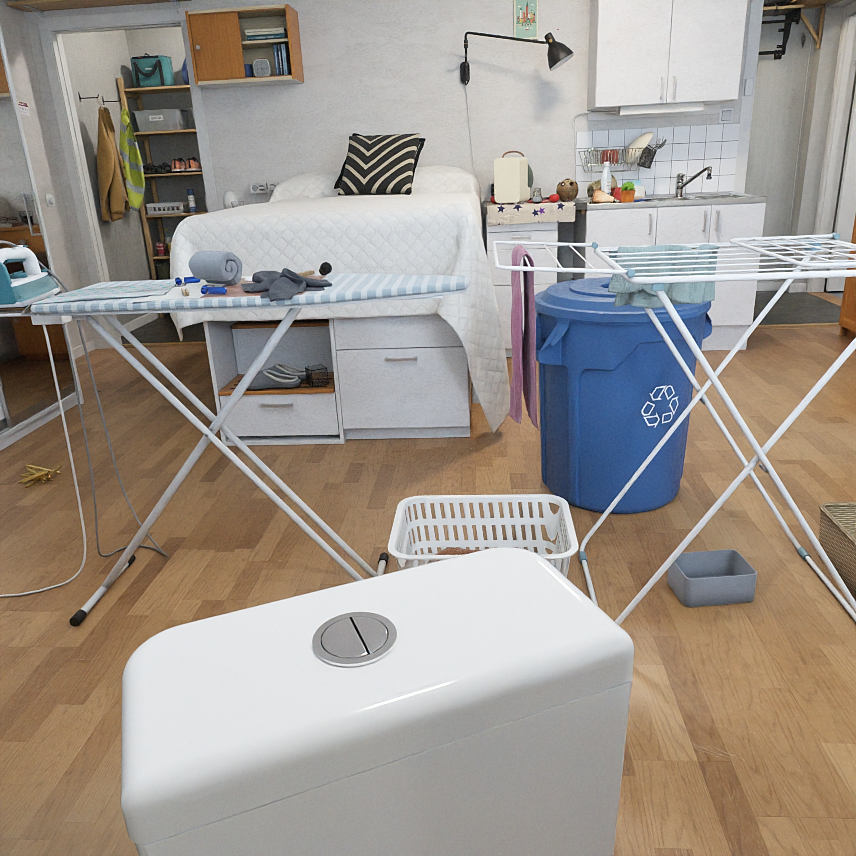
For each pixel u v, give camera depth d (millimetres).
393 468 2959
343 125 4638
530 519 2172
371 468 2970
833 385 3699
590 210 4147
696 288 1938
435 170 4261
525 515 2170
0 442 3364
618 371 2291
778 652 1777
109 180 5249
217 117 4675
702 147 4525
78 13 4520
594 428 2391
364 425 3203
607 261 1758
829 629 1851
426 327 3028
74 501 2802
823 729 1537
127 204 5466
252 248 2922
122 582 2226
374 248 2887
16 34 4464
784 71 5601
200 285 1870
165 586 2193
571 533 1936
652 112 4197
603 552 2260
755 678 1694
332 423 3213
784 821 1333
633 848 1296
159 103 6008
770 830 1317
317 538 2011
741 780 1424
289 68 4428
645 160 4386
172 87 5644
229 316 3027
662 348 2267
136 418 3725
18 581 2260
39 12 4534
